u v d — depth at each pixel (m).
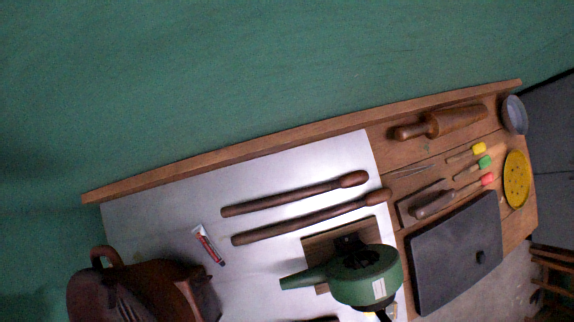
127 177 0.407
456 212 0.437
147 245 0.448
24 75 0.063
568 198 0.578
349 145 0.481
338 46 0.173
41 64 0.066
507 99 0.450
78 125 0.145
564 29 0.135
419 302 0.400
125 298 0.214
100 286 0.197
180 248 0.449
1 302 0.179
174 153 0.353
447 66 0.268
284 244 0.453
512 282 0.911
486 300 0.904
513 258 0.938
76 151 0.190
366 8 0.125
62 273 0.422
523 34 0.164
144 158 0.321
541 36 0.165
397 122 0.490
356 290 0.280
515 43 0.193
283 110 0.309
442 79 0.333
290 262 0.448
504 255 0.438
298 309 0.432
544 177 0.760
